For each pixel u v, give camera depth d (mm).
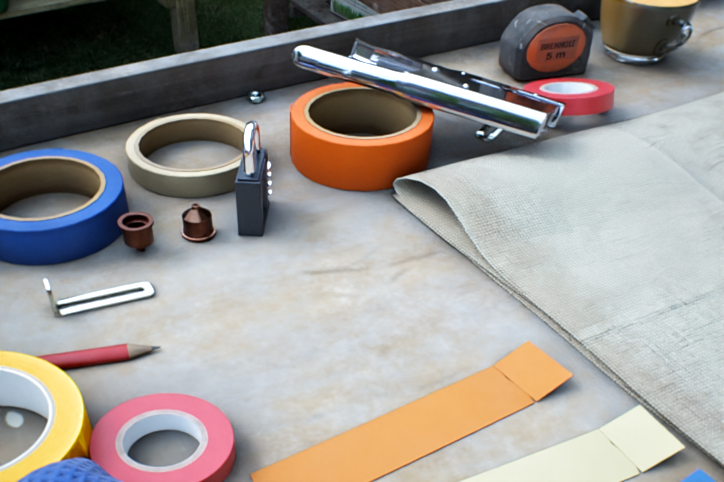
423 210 658
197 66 742
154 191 672
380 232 644
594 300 582
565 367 547
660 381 530
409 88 677
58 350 545
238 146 719
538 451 496
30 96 690
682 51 882
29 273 599
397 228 648
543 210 638
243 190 605
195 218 617
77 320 566
